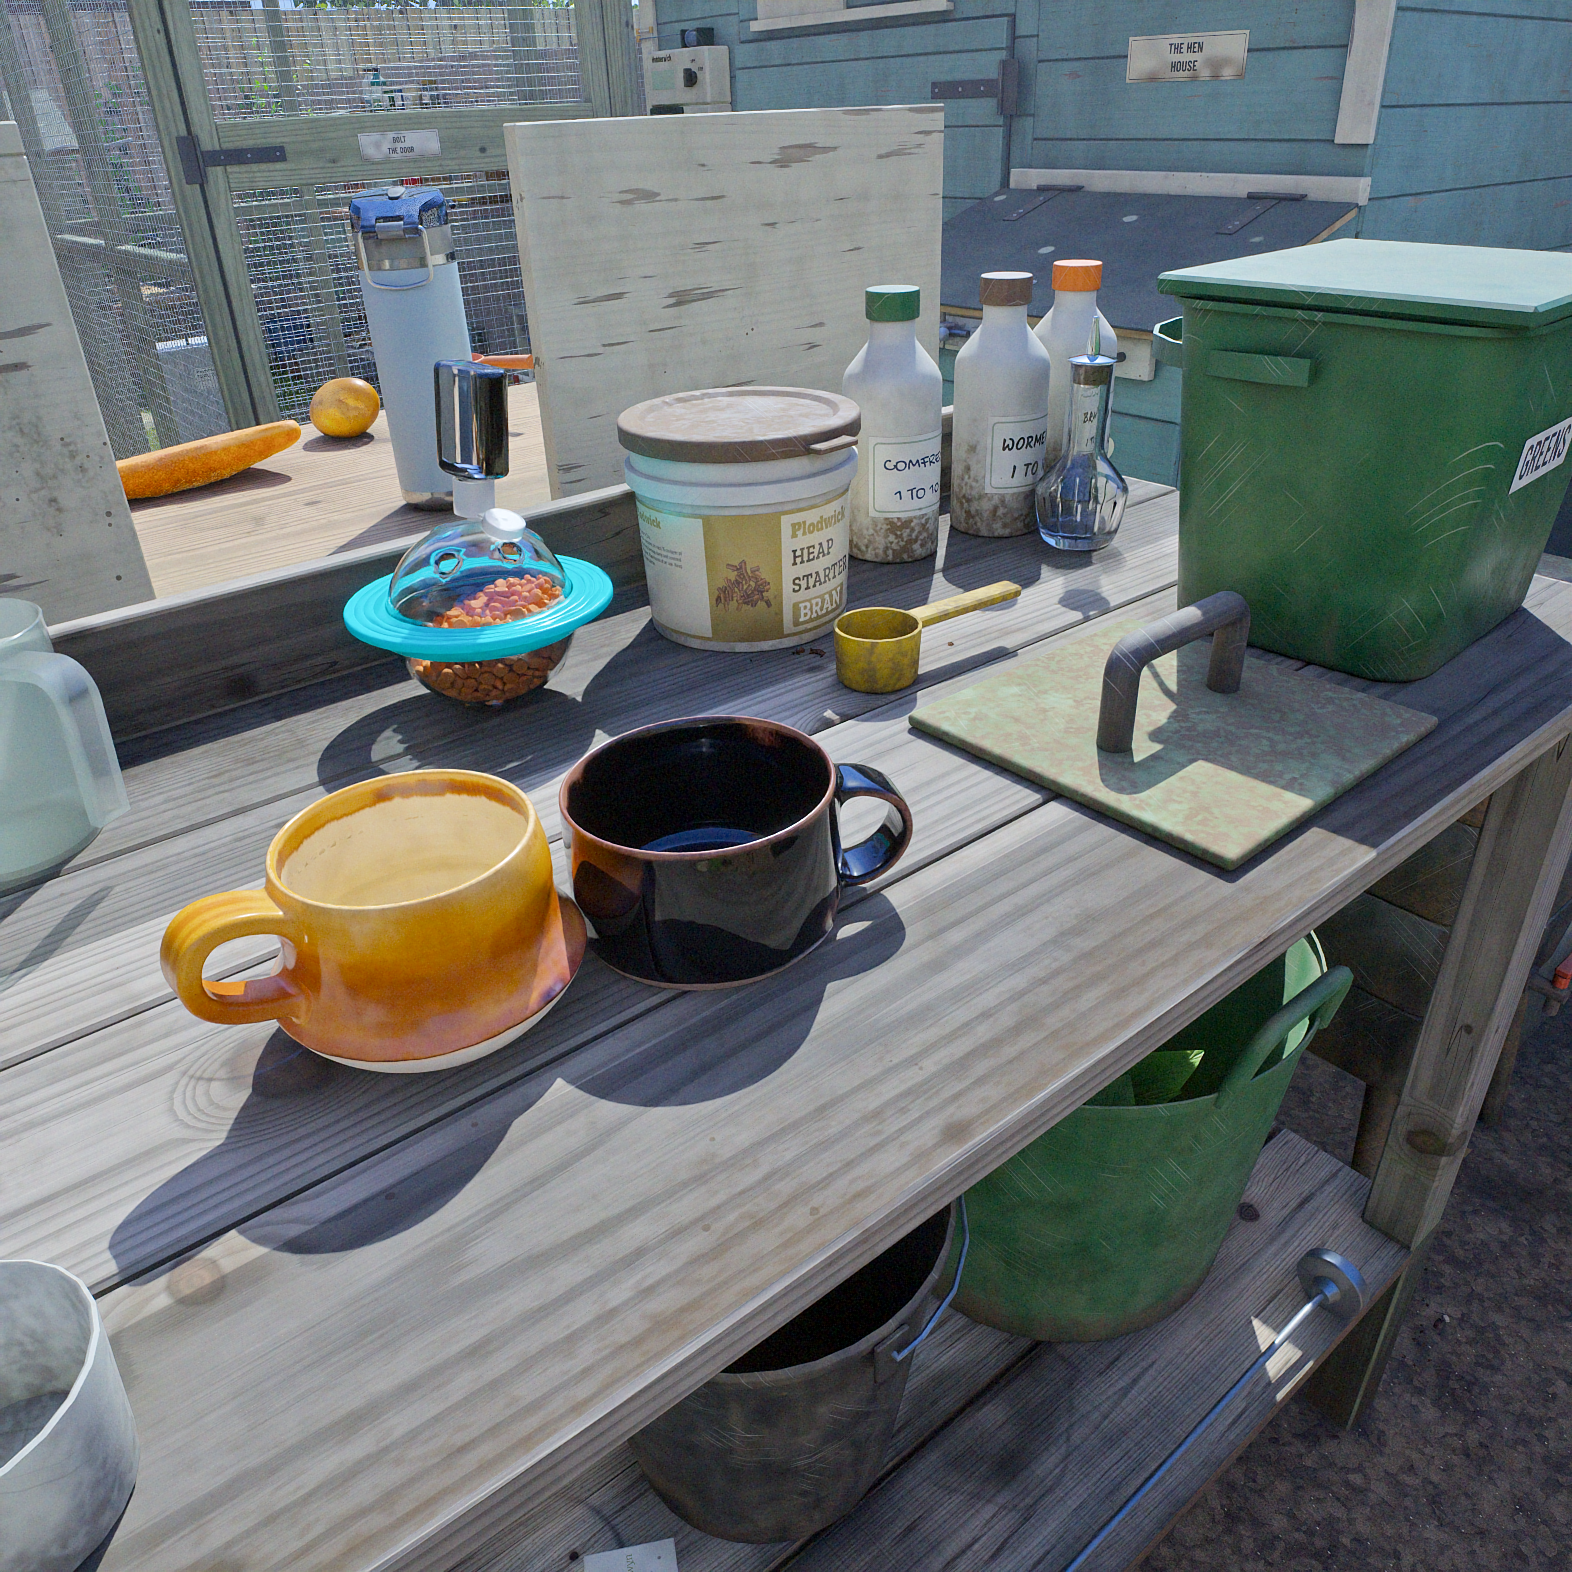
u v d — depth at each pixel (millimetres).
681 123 926
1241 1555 1070
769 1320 353
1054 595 820
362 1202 382
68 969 494
